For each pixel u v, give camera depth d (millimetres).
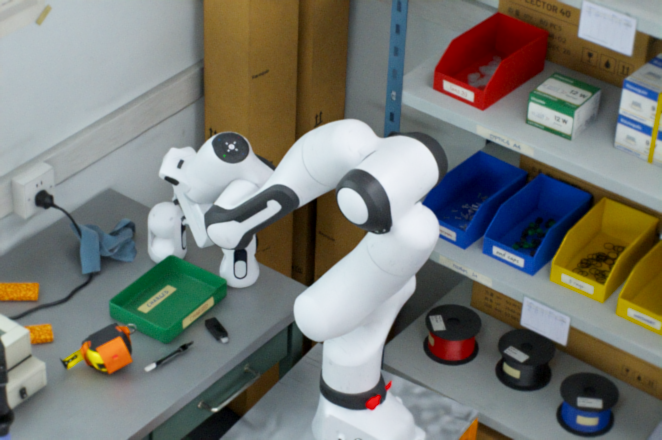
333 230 4017
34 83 3422
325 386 3231
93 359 3203
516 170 3554
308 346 4340
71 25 3445
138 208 3681
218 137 3146
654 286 3373
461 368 3708
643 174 3096
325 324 3050
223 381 3340
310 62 3825
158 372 3244
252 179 3159
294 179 2991
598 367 3714
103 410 3152
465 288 3940
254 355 3399
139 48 3656
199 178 3202
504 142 3204
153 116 3750
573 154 3143
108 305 3405
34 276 3475
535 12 3382
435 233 2907
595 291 3325
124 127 3680
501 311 3830
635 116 3101
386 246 2916
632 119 3110
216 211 3125
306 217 4077
